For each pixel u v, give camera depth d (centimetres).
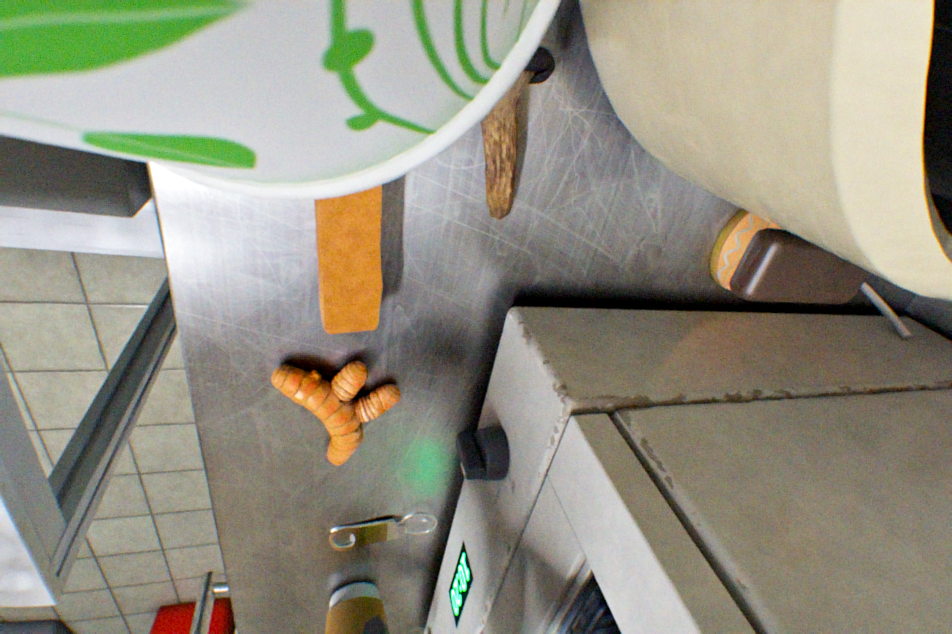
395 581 43.8
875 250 12.8
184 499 146.5
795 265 19.1
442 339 29.1
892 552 16.5
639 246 29.0
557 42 21.2
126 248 87.0
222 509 32.4
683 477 17.8
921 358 31.7
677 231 29.1
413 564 42.9
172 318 70.2
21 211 79.1
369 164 6.0
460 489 38.2
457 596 36.0
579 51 21.7
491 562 29.1
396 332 27.9
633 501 16.7
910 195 10.9
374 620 28.2
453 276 26.7
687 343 27.2
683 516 16.7
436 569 44.4
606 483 17.5
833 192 11.8
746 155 14.1
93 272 101.7
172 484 141.8
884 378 28.1
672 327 28.6
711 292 33.0
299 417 29.6
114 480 135.1
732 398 23.5
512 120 20.2
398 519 38.4
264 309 24.8
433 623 43.9
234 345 25.5
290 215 22.4
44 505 37.7
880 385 27.3
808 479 19.0
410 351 28.9
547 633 22.6
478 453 27.0
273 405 28.5
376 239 21.7
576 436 19.6
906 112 9.5
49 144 66.9
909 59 8.8
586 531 18.7
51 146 67.1
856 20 8.8
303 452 31.4
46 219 80.8
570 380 21.9
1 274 96.9
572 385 21.6
